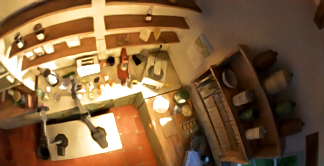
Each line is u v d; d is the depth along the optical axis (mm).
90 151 1232
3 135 881
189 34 1464
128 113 2288
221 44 1093
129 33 1322
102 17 985
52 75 1058
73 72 1308
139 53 1810
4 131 938
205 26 1203
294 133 464
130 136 2131
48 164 1316
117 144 1389
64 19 780
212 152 1508
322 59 274
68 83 1281
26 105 843
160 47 1811
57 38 724
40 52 804
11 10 283
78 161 1608
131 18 1062
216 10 1011
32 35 629
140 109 2025
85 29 844
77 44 1014
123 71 1591
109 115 1495
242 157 870
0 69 437
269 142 755
